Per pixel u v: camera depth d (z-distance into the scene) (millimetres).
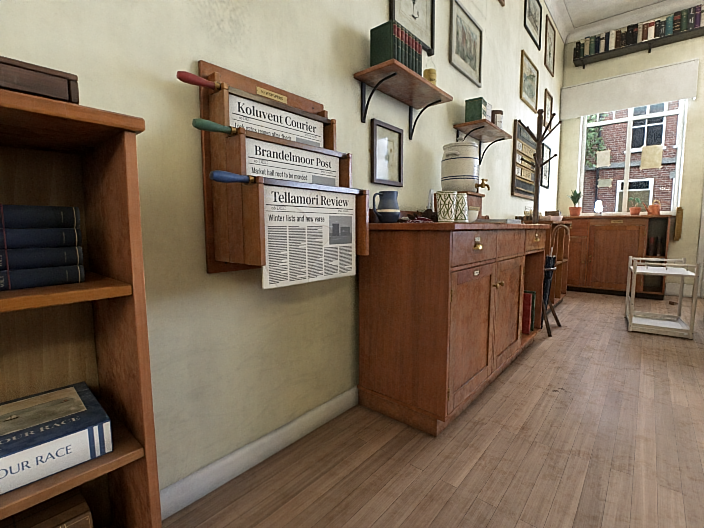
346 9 1484
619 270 4243
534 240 2267
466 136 2339
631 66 4364
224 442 1171
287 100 1260
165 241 988
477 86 2589
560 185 4992
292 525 997
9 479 543
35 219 591
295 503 1078
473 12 2464
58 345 795
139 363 647
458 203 1417
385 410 1581
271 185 963
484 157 2785
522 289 2119
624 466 1231
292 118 1205
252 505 1069
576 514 1026
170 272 1003
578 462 1256
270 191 965
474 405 1672
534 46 3689
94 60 834
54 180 772
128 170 613
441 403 1379
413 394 1463
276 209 984
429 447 1353
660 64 4183
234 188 980
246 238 960
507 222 1798
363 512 1043
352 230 1241
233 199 988
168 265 998
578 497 1092
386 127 1722
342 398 1603
